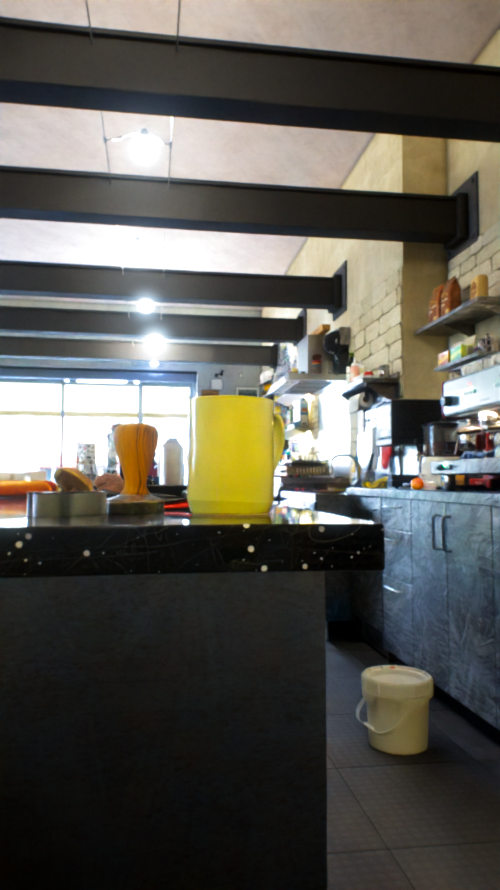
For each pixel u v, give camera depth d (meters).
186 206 3.762
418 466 3.870
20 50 2.483
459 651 2.641
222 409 0.593
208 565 0.478
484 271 3.795
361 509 3.853
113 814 0.478
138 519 0.540
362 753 2.389
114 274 5.288
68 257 7.460
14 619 0.476
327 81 2.650
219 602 0.497
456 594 2.668
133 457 0.645
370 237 4.024
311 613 0.507
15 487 1.258
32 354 7.897
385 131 2.817
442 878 1.646
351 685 3.175
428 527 2.934
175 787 0.485
